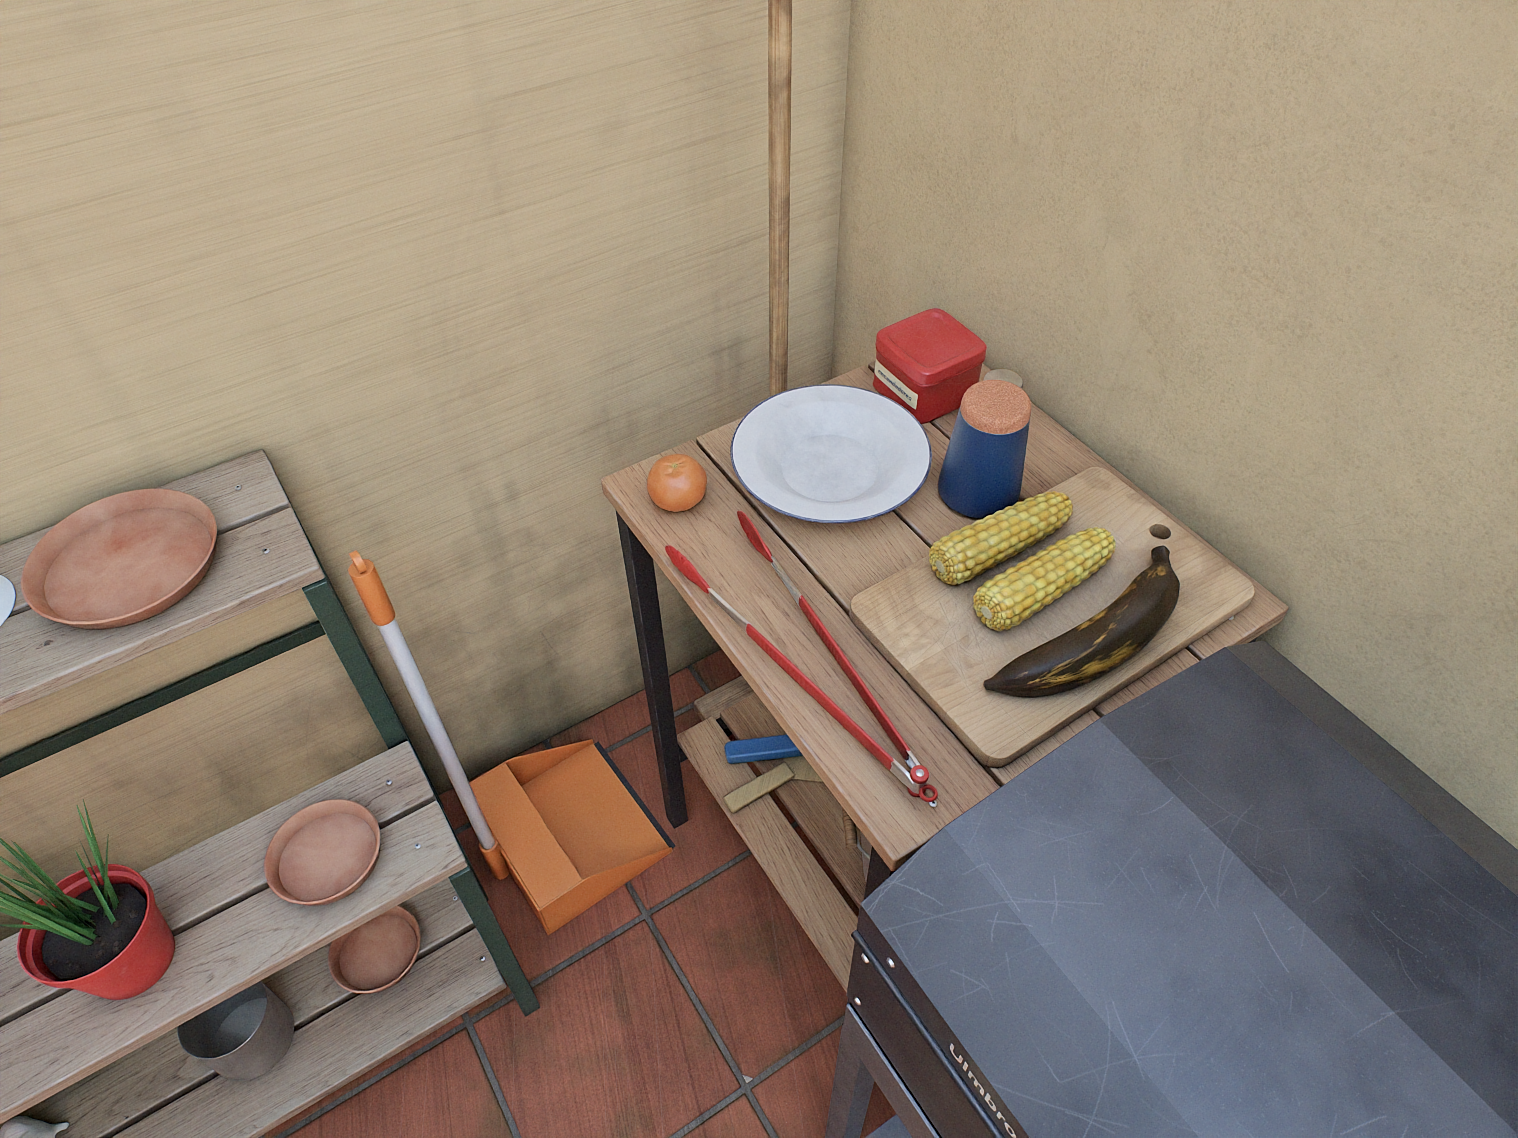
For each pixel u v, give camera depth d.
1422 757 0.979
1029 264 1.152
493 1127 1.455
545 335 1.293
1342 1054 0.625
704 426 1.560
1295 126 0.827
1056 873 0.708
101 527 1.084
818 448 1.182
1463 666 0.901
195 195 0.972
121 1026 1.070
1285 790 0.744
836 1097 1.110
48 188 0.906
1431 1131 0.597
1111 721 0.773
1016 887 0.705
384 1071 1.506
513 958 1.404
